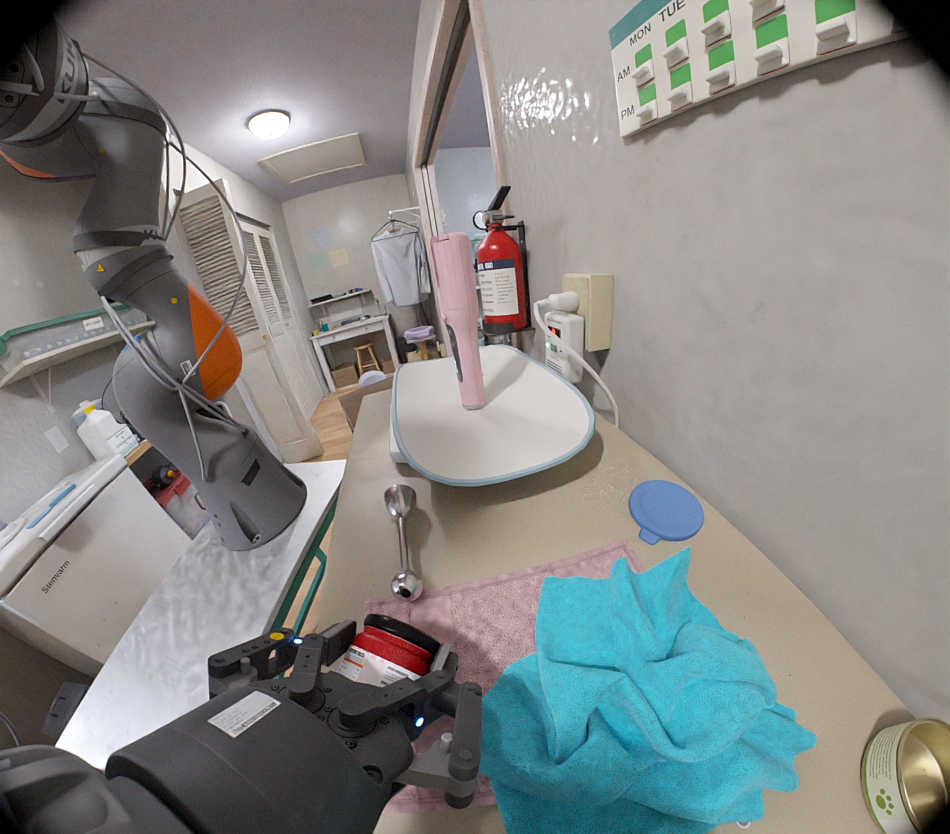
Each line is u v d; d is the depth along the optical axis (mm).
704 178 166
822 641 115
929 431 62
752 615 159
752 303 178
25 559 243
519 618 210
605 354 433
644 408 375
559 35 192
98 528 490
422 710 104
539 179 420
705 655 116
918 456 70
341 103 1044
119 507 589
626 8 106
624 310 356
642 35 114
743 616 162
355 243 2767
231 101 687
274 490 487
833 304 111
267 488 473
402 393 479
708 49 83
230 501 418
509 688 162
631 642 161
